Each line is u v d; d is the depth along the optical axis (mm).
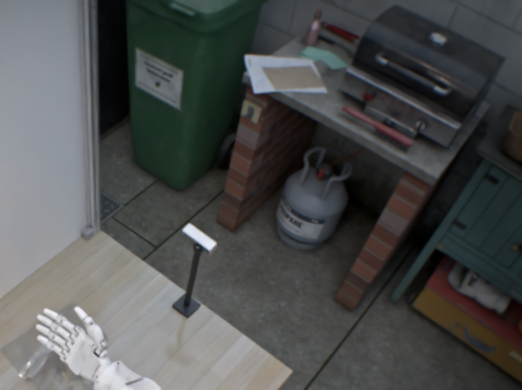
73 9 1116
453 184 2356
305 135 2643
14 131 1221
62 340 1123
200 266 2571
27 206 1429
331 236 2680
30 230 1505
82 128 1399
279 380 1460
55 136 1339
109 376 1034
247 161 2309
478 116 1893
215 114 2508
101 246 1703
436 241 2093
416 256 2620
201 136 2549
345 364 2296
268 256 2607
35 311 1575
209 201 2798
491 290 2144
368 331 2384
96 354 1074
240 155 2315
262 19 2510
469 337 2216
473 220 1917
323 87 1950
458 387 2235
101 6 2370
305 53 2055
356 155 2642
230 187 2486
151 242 2646
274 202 2799
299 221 2466
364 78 1792
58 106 1278
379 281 2534
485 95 1826
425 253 2168
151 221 2718
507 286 1971
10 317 1563
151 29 2175
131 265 1664
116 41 2616
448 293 2237
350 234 2690
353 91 1853
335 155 2733
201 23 1965
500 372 2272
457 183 2338
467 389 2229
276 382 1457
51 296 1602
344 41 2141
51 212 1527
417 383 2247
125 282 1630
